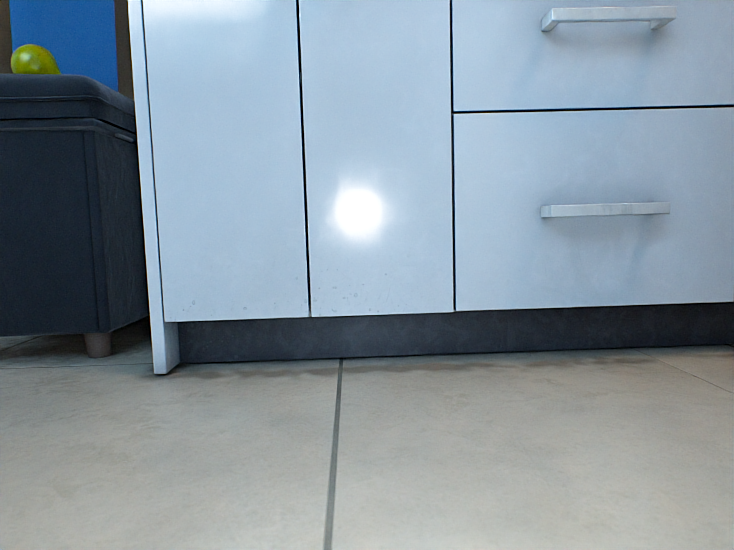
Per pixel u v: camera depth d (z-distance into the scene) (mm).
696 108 741
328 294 750
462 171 739
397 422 557
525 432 522
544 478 429
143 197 729
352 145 731
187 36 710
